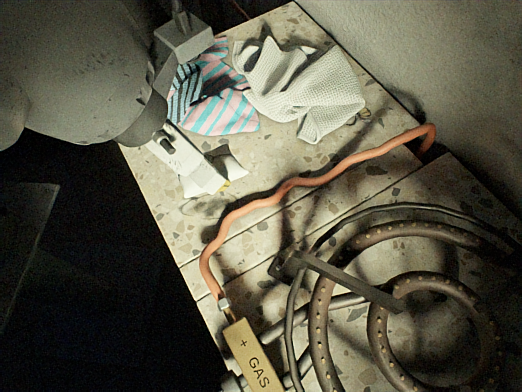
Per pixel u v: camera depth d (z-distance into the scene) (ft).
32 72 0.540
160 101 0.946
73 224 4.958
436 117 2.016
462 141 1.932
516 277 1.273
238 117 2.126
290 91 1.975
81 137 0.778
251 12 3.533
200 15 5.125
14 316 4.422
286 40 2.464
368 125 2.096
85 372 4.082
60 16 0.542
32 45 0.516
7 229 2.431
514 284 1.249
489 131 1.749
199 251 1.799
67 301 3.511
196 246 1.812
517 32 1.410
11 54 0.489
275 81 2.097
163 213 1.909
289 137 2.089
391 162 1.972
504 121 1.650
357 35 2.277
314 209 1.869
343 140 2.057
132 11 7.027
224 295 1.532
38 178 5.344
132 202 5.065
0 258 2.358
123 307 4.356
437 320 1.587
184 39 0.889
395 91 2.215
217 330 1.621
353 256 1.462
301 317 1.449
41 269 2.995
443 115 1.962
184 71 2.271
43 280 3.046
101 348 4.153
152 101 0.911
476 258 1.703
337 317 1.617
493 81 1.602
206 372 4.012
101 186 5.216
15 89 0.509
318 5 2.491
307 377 1.513
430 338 1.555
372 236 1.480
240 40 2.491
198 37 0.894
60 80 0.611
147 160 2.072
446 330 1.566
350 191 1.905
